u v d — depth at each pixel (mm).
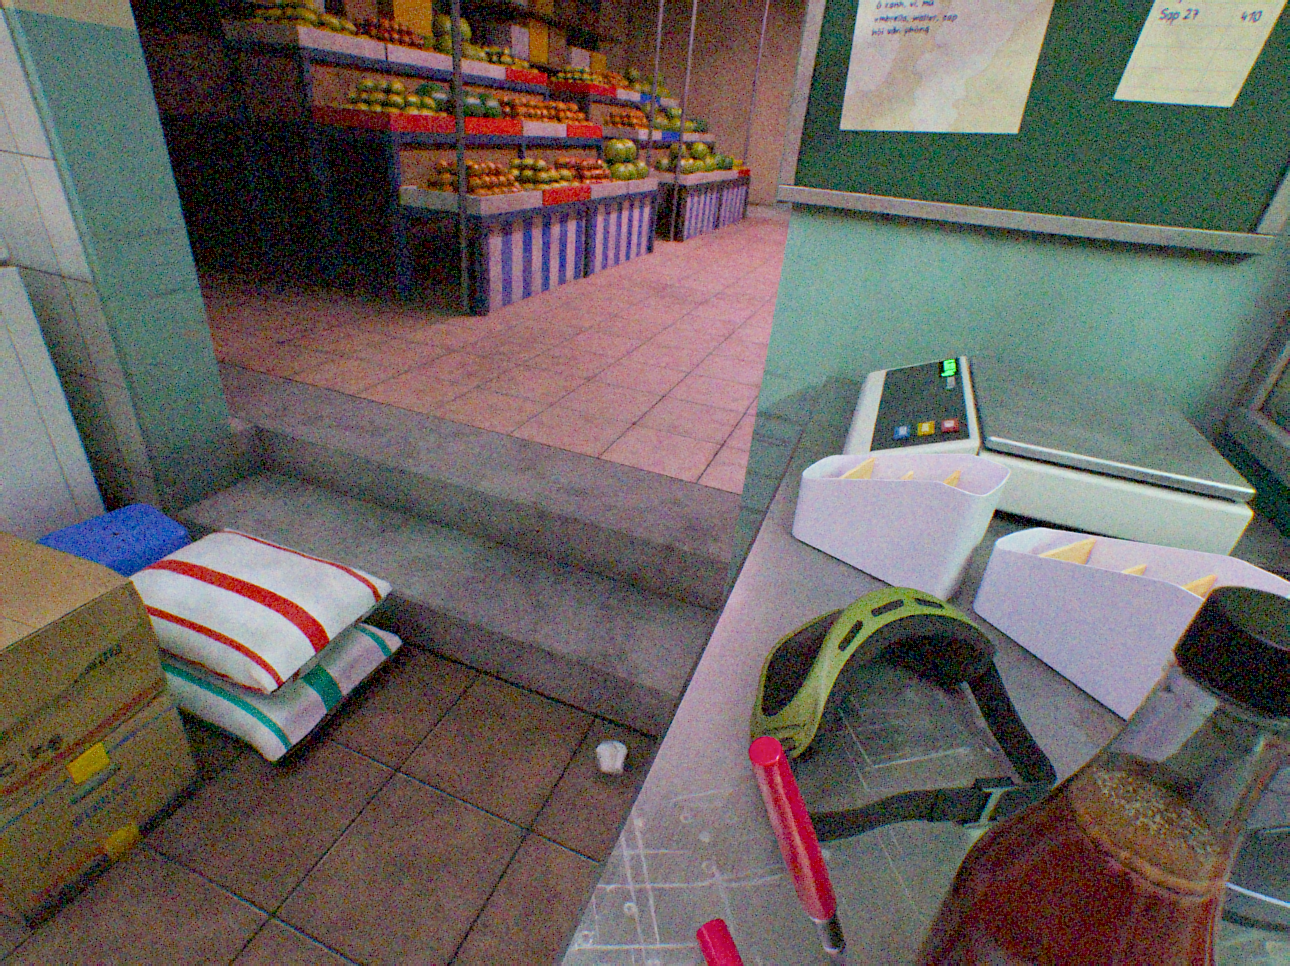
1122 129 734
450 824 1233
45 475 1536
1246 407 779
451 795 1288
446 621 1547
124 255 1531
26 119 1375
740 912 288
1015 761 365
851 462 575
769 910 290
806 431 767
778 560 531
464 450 1920
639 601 1617
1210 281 770
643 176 4705
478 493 1747
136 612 1060
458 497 1780
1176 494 548
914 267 878
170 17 3391
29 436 1489
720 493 1813
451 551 1737
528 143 4016
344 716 1430
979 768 366
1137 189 749
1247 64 680
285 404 2106
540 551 1749
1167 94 709
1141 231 758
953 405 682
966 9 740
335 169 4530
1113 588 397
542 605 1575
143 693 1114
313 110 3066
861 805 340
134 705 1102
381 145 4856
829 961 274
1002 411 646
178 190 3612
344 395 2206
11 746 941
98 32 1394
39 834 1007
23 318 1428
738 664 424
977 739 384
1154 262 781
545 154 4224
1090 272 808
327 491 1951
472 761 1357
